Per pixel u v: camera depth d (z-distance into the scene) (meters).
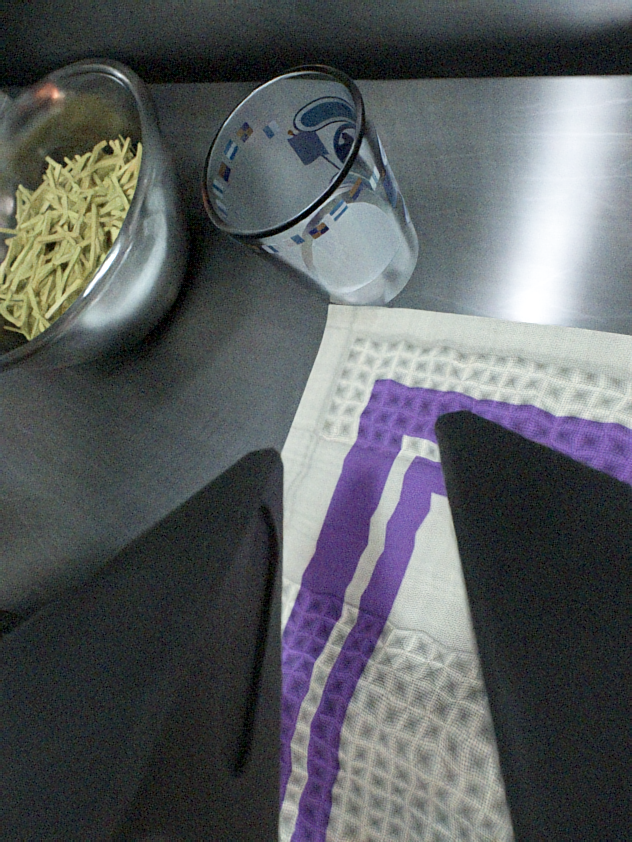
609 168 0.158
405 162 0.192
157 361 0.224
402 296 0.179
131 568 0.051
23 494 0.241
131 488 0.213
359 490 0.165
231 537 0.052
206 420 0.204
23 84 0.369
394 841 0.136
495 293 0.165
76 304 0.173
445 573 0.148
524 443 0.054
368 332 0.179
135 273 0.185
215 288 0.220
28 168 0.245
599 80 0.167
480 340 0.161
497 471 0.051
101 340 0.195
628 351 0.141
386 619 0.152
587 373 0.145
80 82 0.215
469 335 0.163
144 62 0.284
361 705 0.143
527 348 0.154
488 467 0.052
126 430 0.222
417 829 0.133
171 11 0.238
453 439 0.059
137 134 0.228
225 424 0.199
